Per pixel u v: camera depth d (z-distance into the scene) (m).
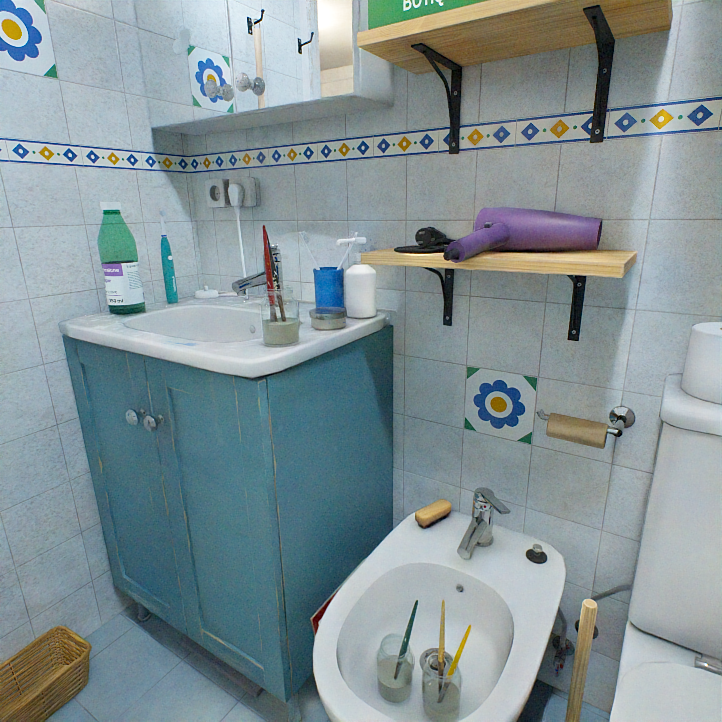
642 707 0.618
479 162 0.911
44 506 1.139
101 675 1.172
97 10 1.077
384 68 0.925
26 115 0.993
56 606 1.199
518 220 0.780
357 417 1.029
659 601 0.749
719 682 0.647
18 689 1.117
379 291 1.104
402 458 1.193
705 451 0.662
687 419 0.658
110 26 1.105
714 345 0.663
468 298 0.993
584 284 0.863
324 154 1.089
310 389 0.874
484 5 0.652
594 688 1.068
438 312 1.038
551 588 0.900
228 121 1.096
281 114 1.027
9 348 1.029
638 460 0.894
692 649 0.742
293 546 0.902
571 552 1.014
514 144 0.870
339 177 1.084
